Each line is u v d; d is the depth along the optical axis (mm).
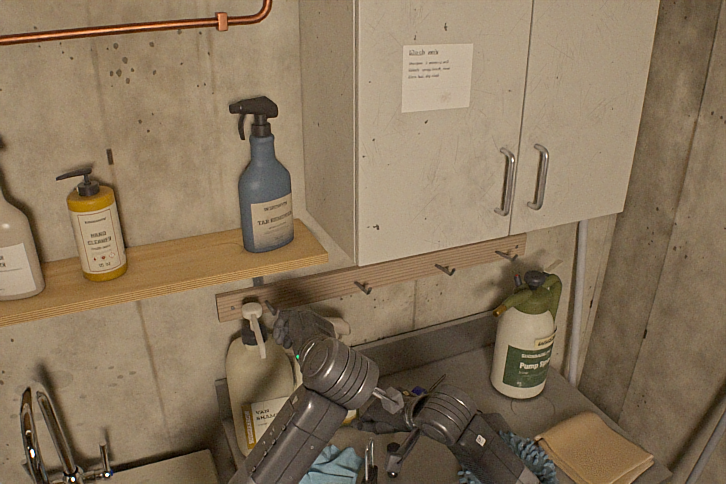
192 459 1198
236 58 977
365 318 1343
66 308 861
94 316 1062
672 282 1430
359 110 827
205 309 1158
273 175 978
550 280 1286
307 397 659
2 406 1052
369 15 772
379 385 1375
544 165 976
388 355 1383
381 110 841
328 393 663
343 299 1293
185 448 1285
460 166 943
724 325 1301
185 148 1006
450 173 941
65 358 1070
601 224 1558
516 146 975
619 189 1133
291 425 656
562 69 947
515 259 1339
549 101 964
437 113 883
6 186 899
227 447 1335
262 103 930
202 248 1033
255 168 965
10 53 821
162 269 961
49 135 897
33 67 844
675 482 1512
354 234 934
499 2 845
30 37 801
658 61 1338
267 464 653
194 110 985
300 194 1141
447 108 886
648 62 1024
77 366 1088
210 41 946
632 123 1072
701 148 1278
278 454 654
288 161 1100
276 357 1085
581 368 1814
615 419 1708
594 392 1780
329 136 954
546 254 1512
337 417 671
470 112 907
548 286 1279
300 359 736
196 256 1005
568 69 953
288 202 1020
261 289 1170
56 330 1040
